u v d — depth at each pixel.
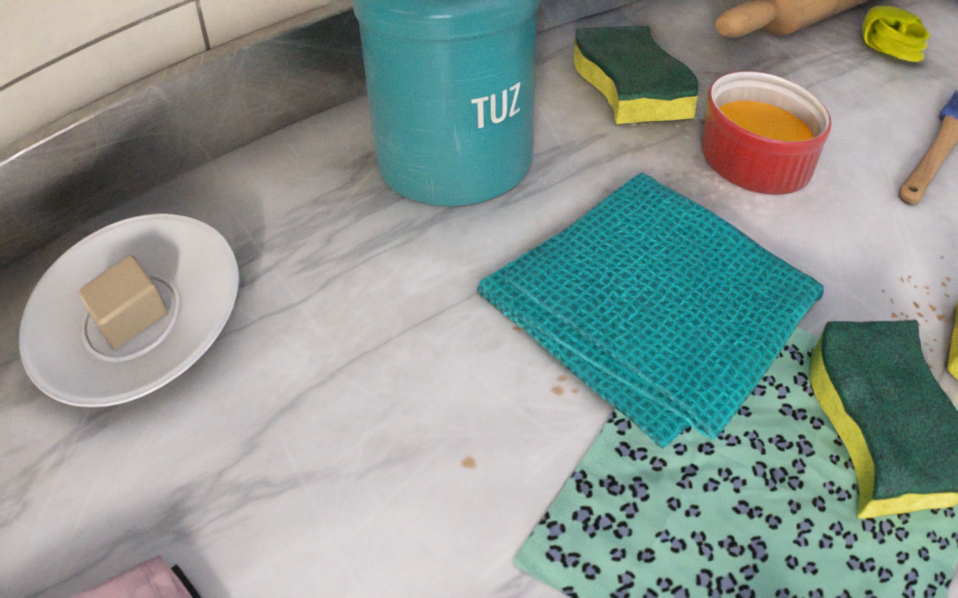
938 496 0.313
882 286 0.430
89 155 0.445
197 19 0.455
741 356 0.383
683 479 0.347
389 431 0.368
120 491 0.341
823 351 0.365
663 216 0.454
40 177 0.428
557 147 0.516
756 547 0.322
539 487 0.348
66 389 0.360
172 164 0.494
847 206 0.479
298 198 0.484
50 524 0.324
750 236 0.458
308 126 0.538
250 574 0.316
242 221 0.470
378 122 0.451
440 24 0.373
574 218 0.468
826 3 0.625
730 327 0.396
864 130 0.542
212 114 0.489
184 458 0.355
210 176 0.503
